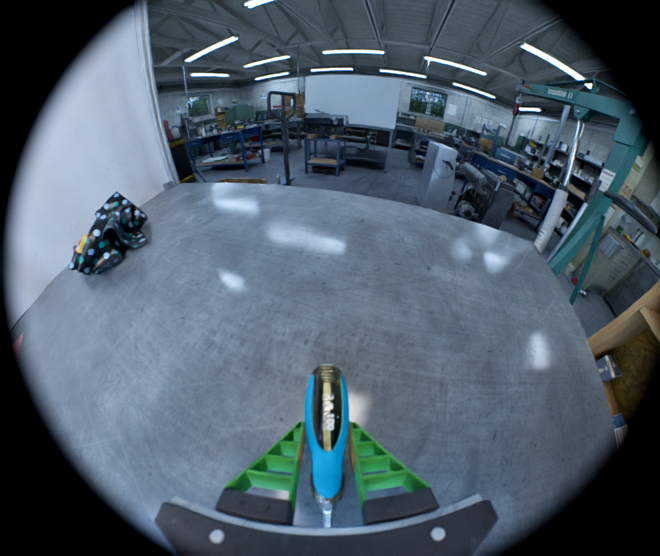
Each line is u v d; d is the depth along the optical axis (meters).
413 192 2.659
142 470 0.051
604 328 0.258
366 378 0.148
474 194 1.362
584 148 1.590
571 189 1.950
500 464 0.074
